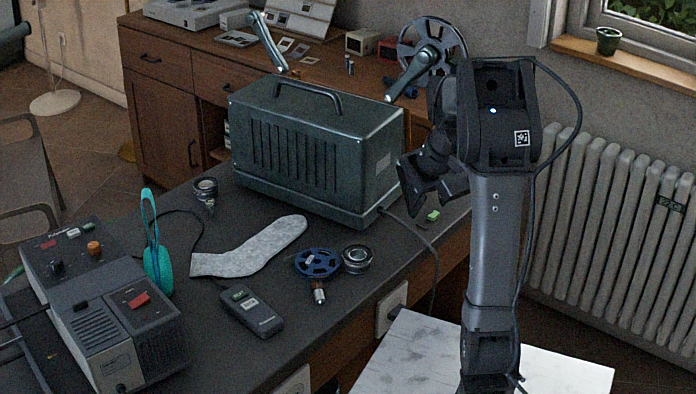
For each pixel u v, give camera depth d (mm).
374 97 1937
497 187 739
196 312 1039
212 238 1203
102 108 3764
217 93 2371
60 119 3658
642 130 1871
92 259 961
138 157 2958
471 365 783
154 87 2629
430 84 1074
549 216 2082
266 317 1007
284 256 1162
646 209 1837
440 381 913
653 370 2082
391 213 1219
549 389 892
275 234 1204
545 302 2381
